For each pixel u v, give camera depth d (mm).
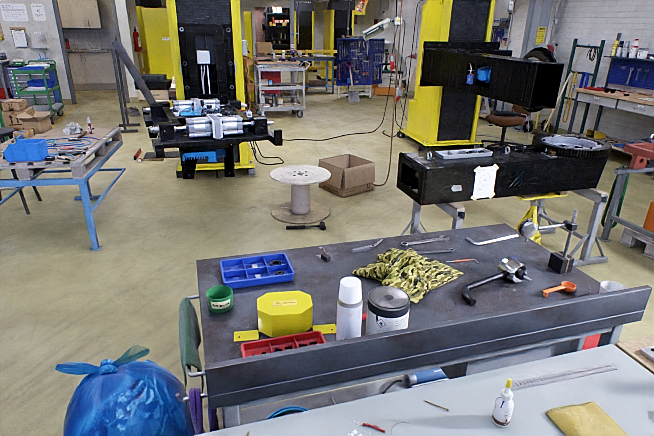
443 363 1280
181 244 3747
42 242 3737
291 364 1086
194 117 3304
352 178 4756
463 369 1441
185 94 4828
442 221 4273
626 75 6457
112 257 3525
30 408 2159
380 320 1180
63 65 9278
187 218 4234
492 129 8021
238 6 4696
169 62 9363
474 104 6380
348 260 1663
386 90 11301
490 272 1601
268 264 1620
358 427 1005
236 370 1046
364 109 9616
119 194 4775
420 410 1052
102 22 11428
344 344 1110
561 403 1079
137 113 8554
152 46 9163
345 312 1136
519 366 1193
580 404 1062
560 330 1325
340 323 1158
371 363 1160
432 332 1179
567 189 3336
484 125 8323
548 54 4209
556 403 1079
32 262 3432
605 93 6172
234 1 4643
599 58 6716
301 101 10418
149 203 4559
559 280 1559
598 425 1003
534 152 3335
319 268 1606
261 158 6100
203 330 1276
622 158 6415
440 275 1569
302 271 1585
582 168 3300
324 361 1112
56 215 4245
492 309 1394
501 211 4526
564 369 1186
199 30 4385
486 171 3065
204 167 5252
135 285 3163
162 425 1601
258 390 1087
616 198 3796
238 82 4955
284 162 5948
